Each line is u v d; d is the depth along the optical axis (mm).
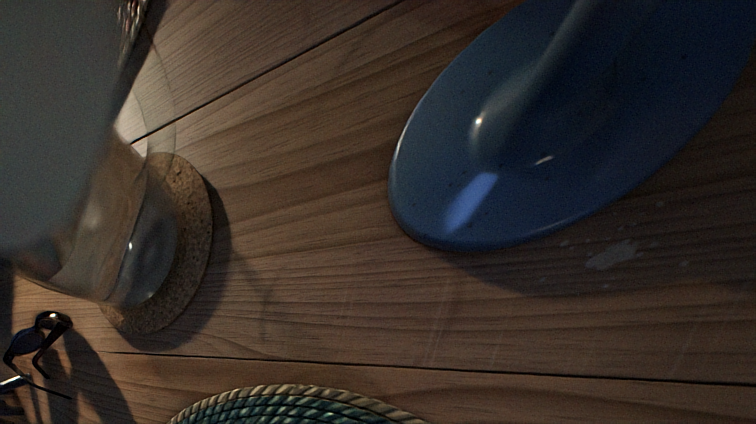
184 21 191
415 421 151
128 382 279
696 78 91
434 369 163
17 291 371
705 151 97
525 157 110
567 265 118
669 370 108
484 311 134
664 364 109
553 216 112
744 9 86
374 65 141
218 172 195
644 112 97
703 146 98
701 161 98
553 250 119
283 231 177
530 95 97
